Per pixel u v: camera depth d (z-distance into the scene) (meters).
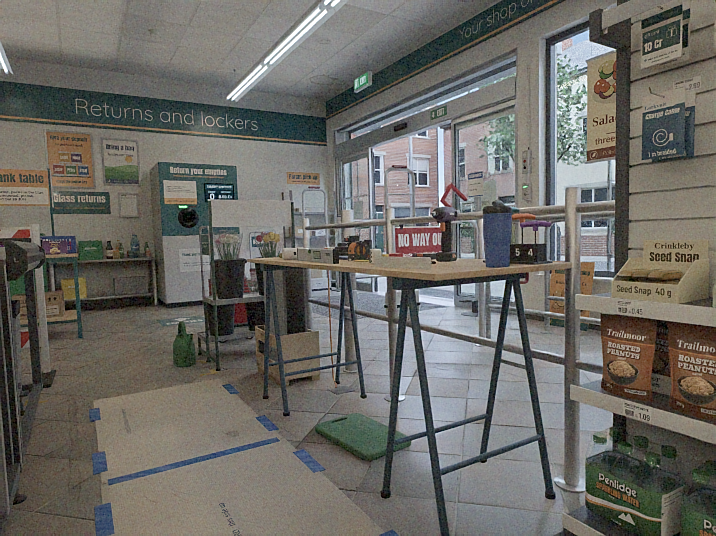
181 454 1.921
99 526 1.446
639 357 1.099
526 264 1.447
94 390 2.808
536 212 1.650
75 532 1.426
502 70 5.238
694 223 1.171
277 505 1.533
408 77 6.084
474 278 1.495
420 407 2.375
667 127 1.103
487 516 1.445
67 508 1.557
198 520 1.463
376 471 1.742
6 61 5.167
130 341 4.184
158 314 5.712
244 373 3.073
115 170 6.524
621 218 1.308
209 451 1.941
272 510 1.505
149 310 6.072
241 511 1.505
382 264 1.507
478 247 3.589
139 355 3.653
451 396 2.523
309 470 1.758
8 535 1.421
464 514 1.459
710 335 0.985
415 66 5.948
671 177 1.209
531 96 4.509
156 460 1.875
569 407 1.576
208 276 6.392
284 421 2.245
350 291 2.587
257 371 3.111
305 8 4.831
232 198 6.499
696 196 1.163
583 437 1.977
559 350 3.426
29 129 6.014
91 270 6.438
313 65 6.433
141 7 4.712
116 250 6.454
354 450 1.868
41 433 2.187
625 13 1.143
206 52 5.885
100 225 6.467
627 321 1.134
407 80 6.129
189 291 6.275
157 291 6.784
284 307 2.790
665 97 1.109
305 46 5.791
